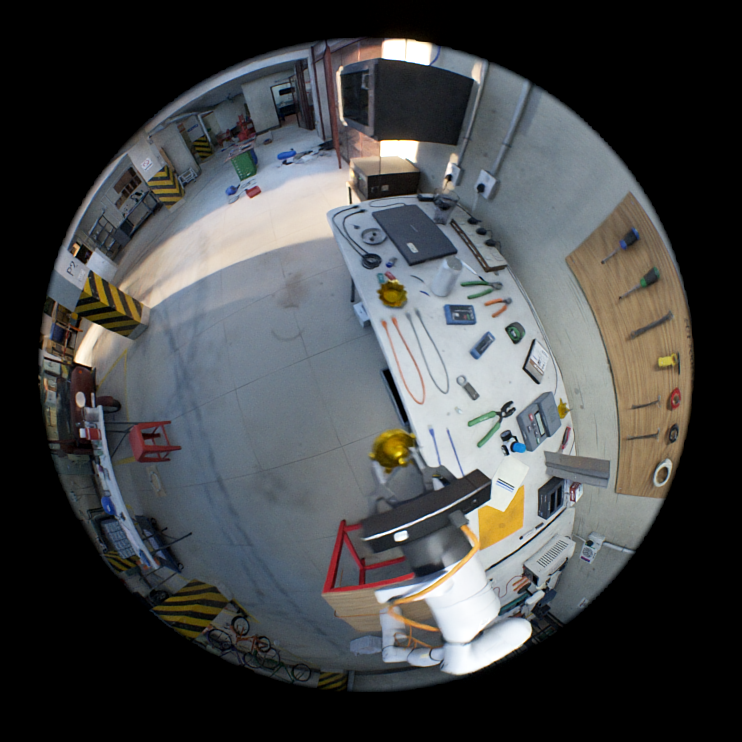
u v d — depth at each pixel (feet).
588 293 1.257
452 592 0.312
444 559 0.421
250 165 5.901
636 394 0.730
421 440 1.888
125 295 3.459
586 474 1.025
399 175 2.961
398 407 4.290
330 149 6.812
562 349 1.997
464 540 0.480
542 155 0.743
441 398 1.967
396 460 0.860
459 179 2.312
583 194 0.638
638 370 0.696
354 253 2.319
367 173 2.870
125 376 4.492
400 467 0.832
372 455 0.926
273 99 5.346
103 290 2.188
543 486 1.656
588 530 1.055
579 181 0.560
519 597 1.089
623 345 0.903
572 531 1.398
